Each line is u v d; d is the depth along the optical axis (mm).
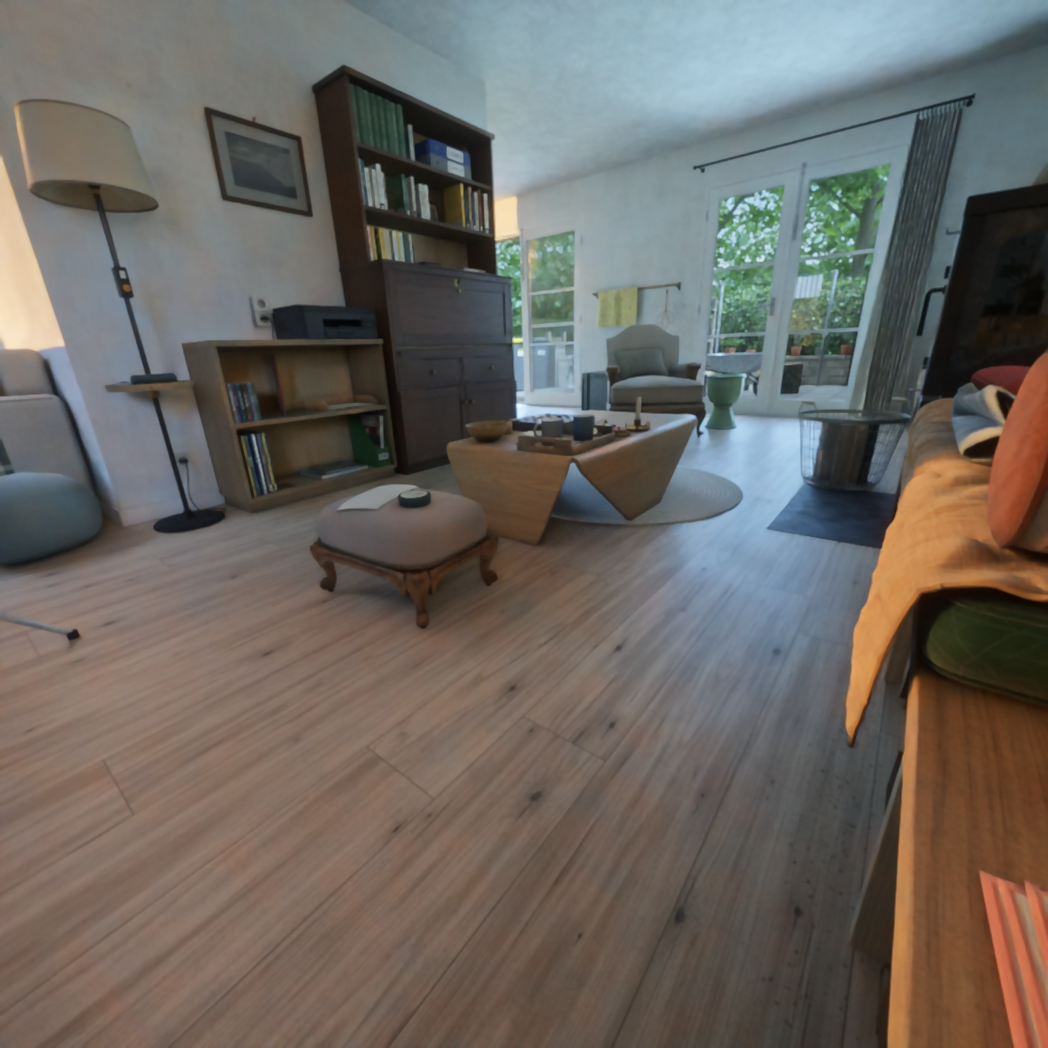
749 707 988
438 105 3134
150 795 838
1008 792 289
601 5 2674
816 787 805
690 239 4847
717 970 575
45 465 2186
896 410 4117
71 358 2008
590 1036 524
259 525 2196
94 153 1669
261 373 2577
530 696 1043
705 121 4112
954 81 3487
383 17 2703
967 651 358
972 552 385
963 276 1407
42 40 1787
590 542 1860
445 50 3018
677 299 5079
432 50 3013
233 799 824
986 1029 191
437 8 2649
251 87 2321
